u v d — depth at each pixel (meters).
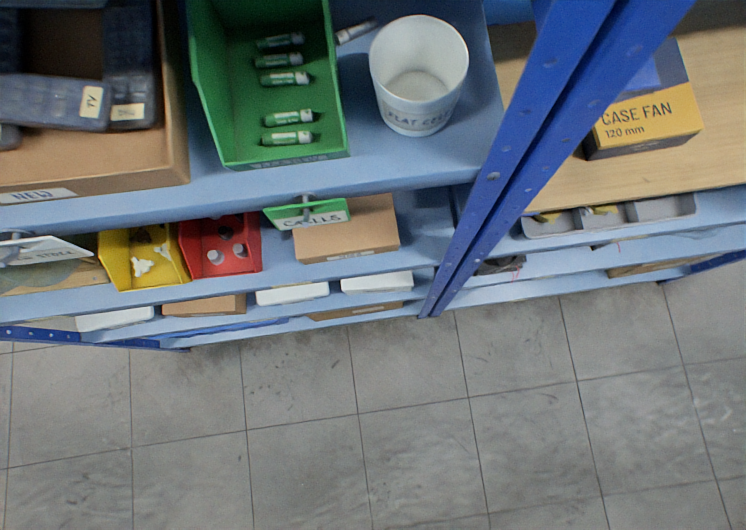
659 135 0.508
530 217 0.738
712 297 1.574
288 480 1.450
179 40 0.397
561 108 0.306
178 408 1.490
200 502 1.436
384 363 1.523
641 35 0.239
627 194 0.537
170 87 0.355
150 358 1.521
